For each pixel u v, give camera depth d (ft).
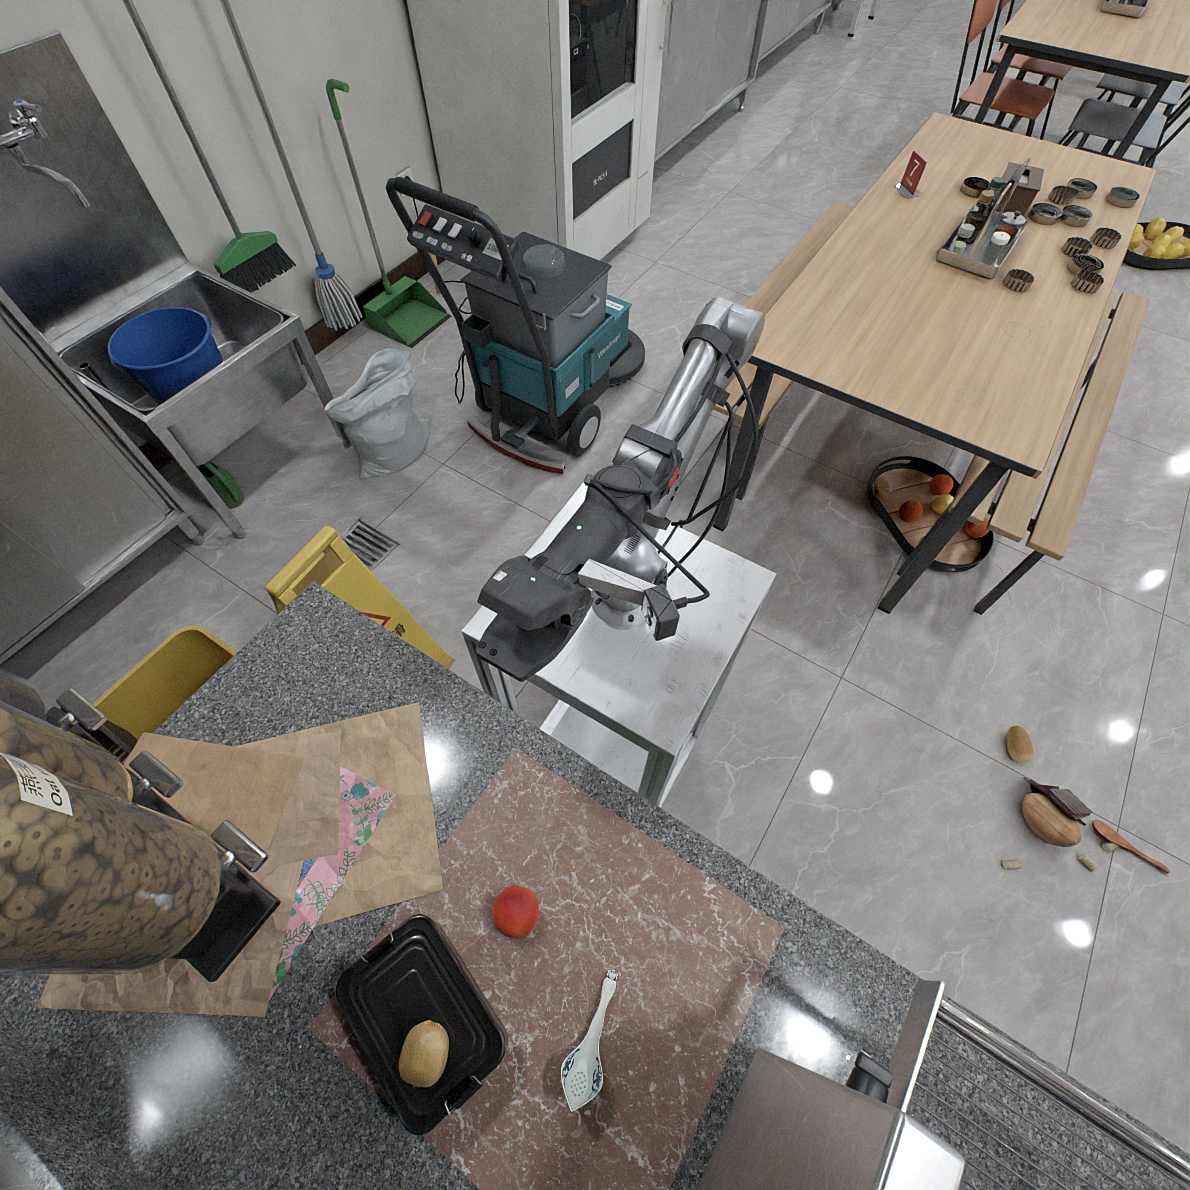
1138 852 5.443
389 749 2.917
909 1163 1.217
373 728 2.965
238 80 6.481
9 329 4.812
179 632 5.203
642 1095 2.265
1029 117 9.618
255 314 6.729
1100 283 5.574
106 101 5.684
